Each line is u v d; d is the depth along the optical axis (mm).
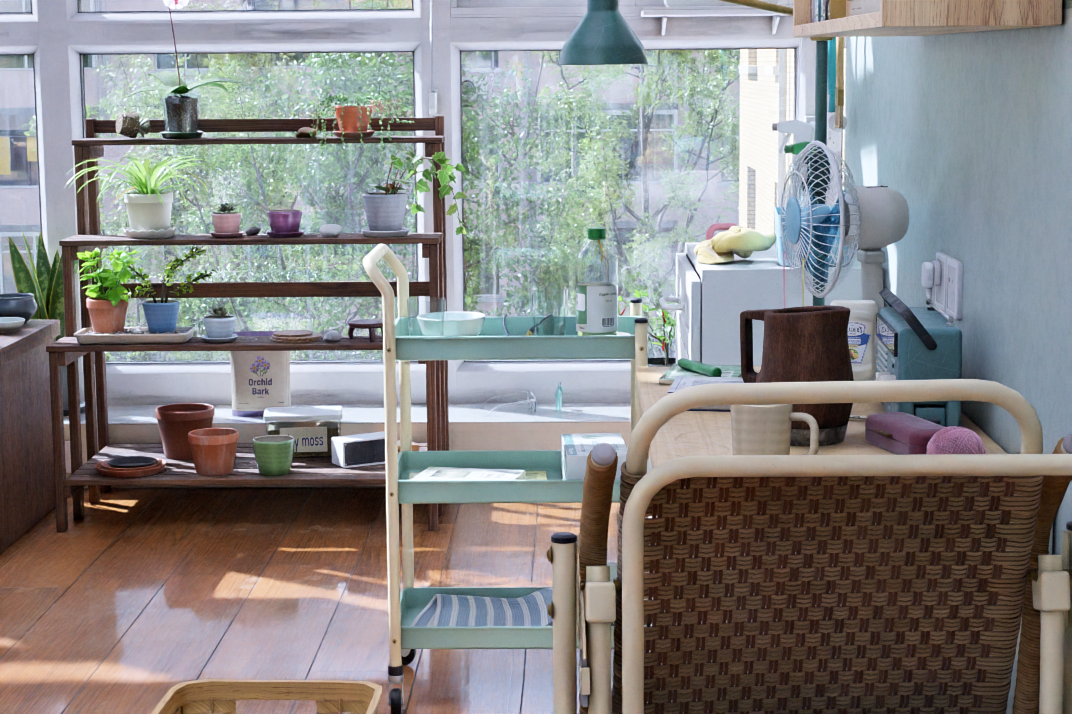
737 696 2172
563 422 5321
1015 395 2015
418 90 5495
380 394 5608
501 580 4388
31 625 4064
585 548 2125
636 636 2025
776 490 2047
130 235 4958
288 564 4544
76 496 5024
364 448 4992
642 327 3376
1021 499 2064
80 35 5478
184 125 5073
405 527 3729
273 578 4420
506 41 5459
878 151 3693
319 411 5154
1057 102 2320
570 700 2102
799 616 2125
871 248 3163
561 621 2091
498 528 4879
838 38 3872
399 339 3408
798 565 2093
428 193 5523
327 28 5463
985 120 2728
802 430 2619
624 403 5585
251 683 2175
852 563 2098
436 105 5459
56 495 4857
